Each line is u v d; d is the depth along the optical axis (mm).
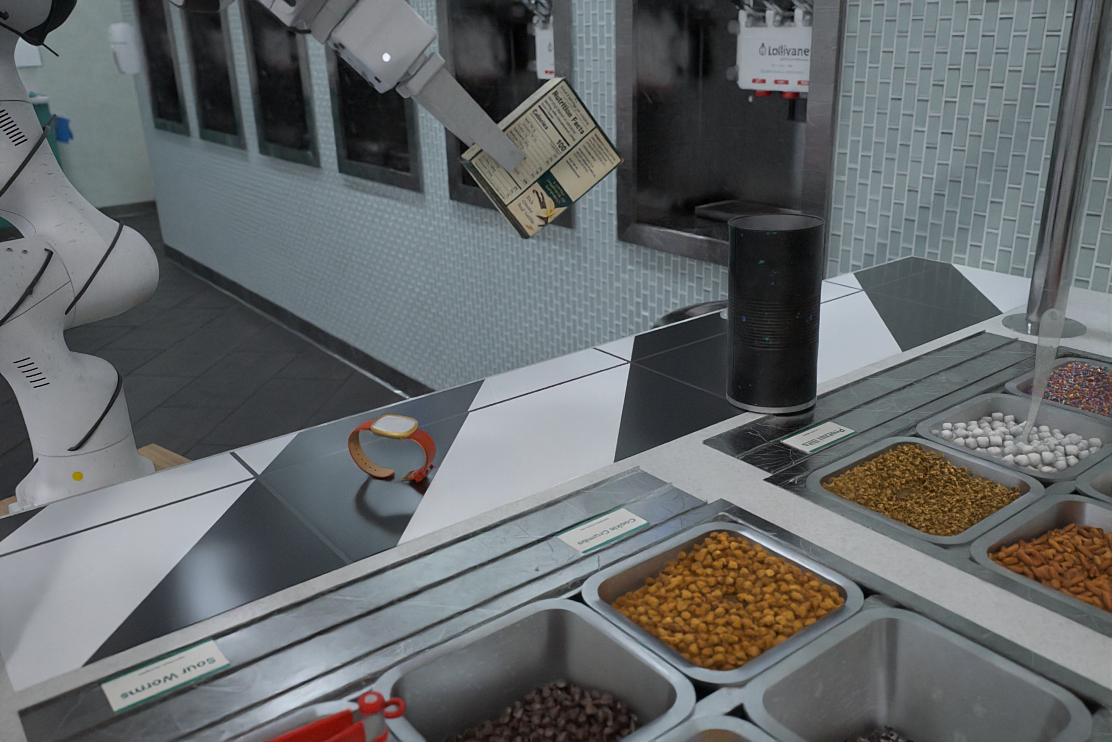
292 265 4057
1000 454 927
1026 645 643
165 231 5551
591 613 692
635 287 2287
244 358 3907
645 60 2110
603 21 2151
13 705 614
